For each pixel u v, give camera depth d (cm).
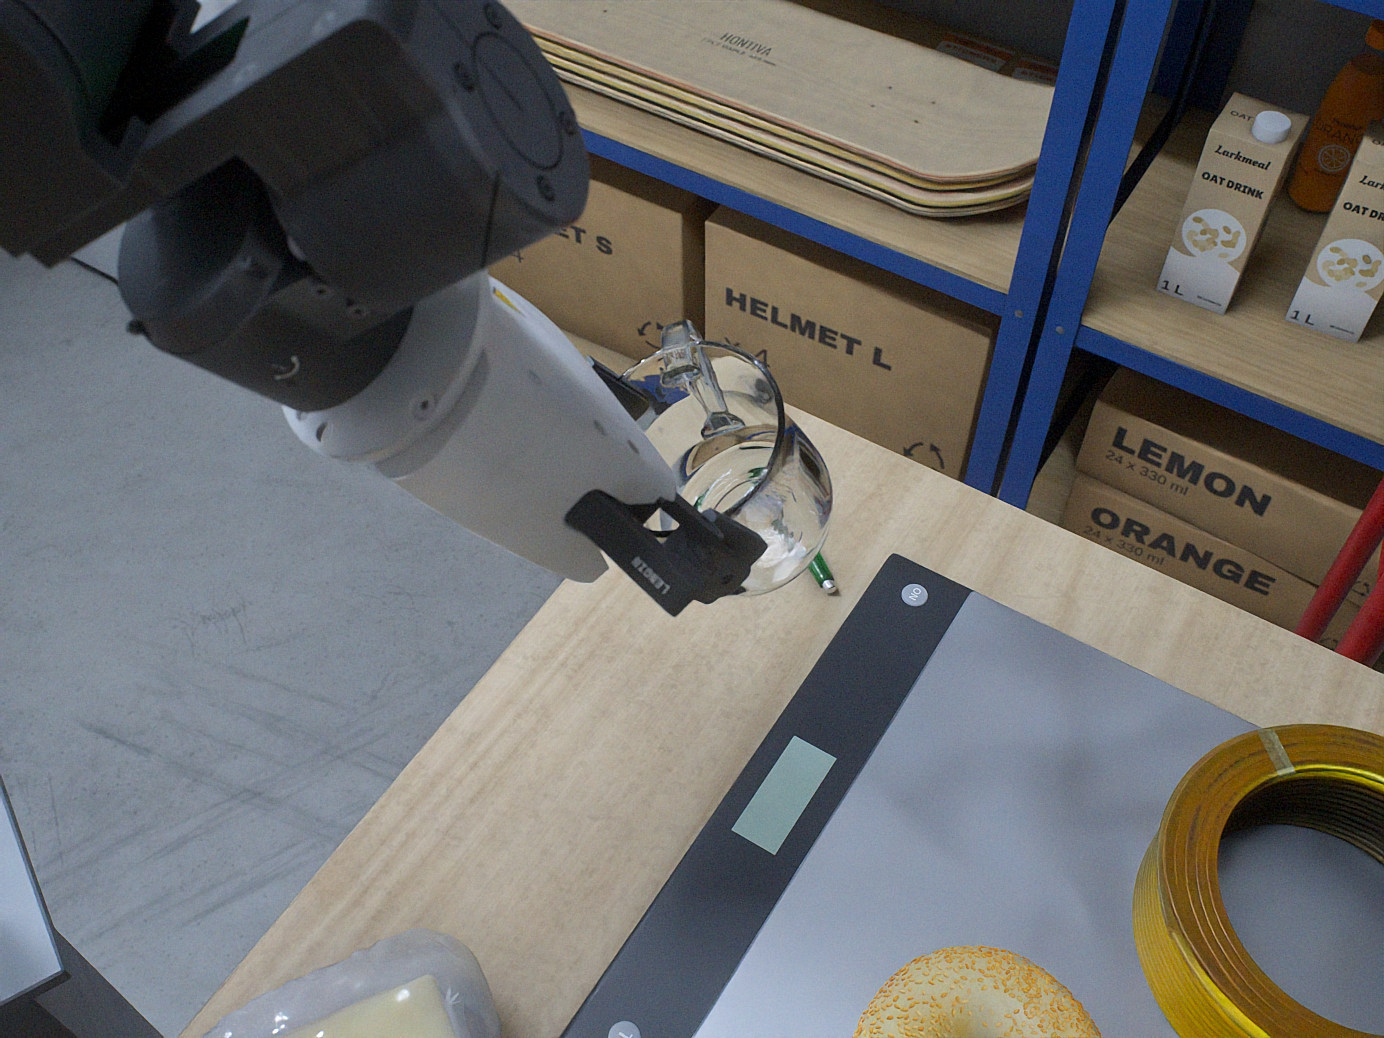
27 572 188.9
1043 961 60.1
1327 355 134.7
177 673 178.4
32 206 28.5
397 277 30.9
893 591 73.2
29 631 182.8
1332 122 139.3
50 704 175.7
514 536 39.9
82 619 183.9
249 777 168.9
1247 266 138.1
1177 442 152.9
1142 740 66.8
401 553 190.0
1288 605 160.1
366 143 28.6
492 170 28.5
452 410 36.5
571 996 61.8
